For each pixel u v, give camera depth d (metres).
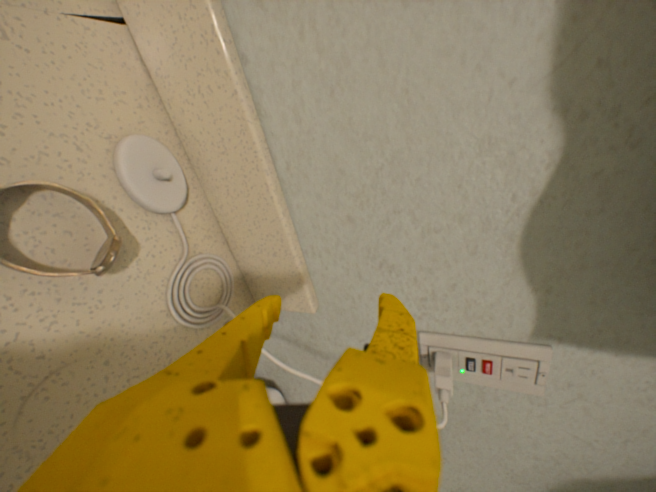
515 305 0.228
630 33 0.133
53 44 0.174
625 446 0.259
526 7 0.141
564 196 0.177
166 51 0.211
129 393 0.058
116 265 0.203
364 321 0.309
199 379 0.064
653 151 0.150
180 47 0.205
